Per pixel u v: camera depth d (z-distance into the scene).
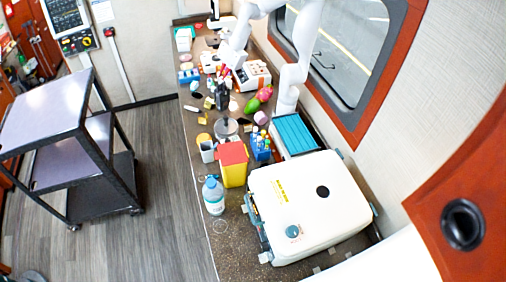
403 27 0.486
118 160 1.820
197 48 1.660
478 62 0.313
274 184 0.715
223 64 1.058
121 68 2.084
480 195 0.144
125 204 1.567
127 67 2.129
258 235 0.802
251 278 0.700
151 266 1.457
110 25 1.752
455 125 0.411
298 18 0.748
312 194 0.693
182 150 2.154
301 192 0.698
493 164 0.129
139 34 1.926
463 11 0.306
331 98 0.907
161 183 1.916
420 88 0.495
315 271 0.711
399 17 0.484
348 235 0.656
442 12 0.362
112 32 1.778
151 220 1.692
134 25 1.843
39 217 1.571
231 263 0.733
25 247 1.352
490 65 0.283
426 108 0.490
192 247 1.577
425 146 0.514
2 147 0.811
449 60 0.388
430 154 0.500
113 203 1.563
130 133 2.273
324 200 0.680
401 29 0.495
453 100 0.404
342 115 0.856
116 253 1.488
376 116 0.686
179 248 1.565
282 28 1.296
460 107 0.388
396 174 0.640
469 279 0.143
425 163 0.521
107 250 1.493
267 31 1.364
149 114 2.460
